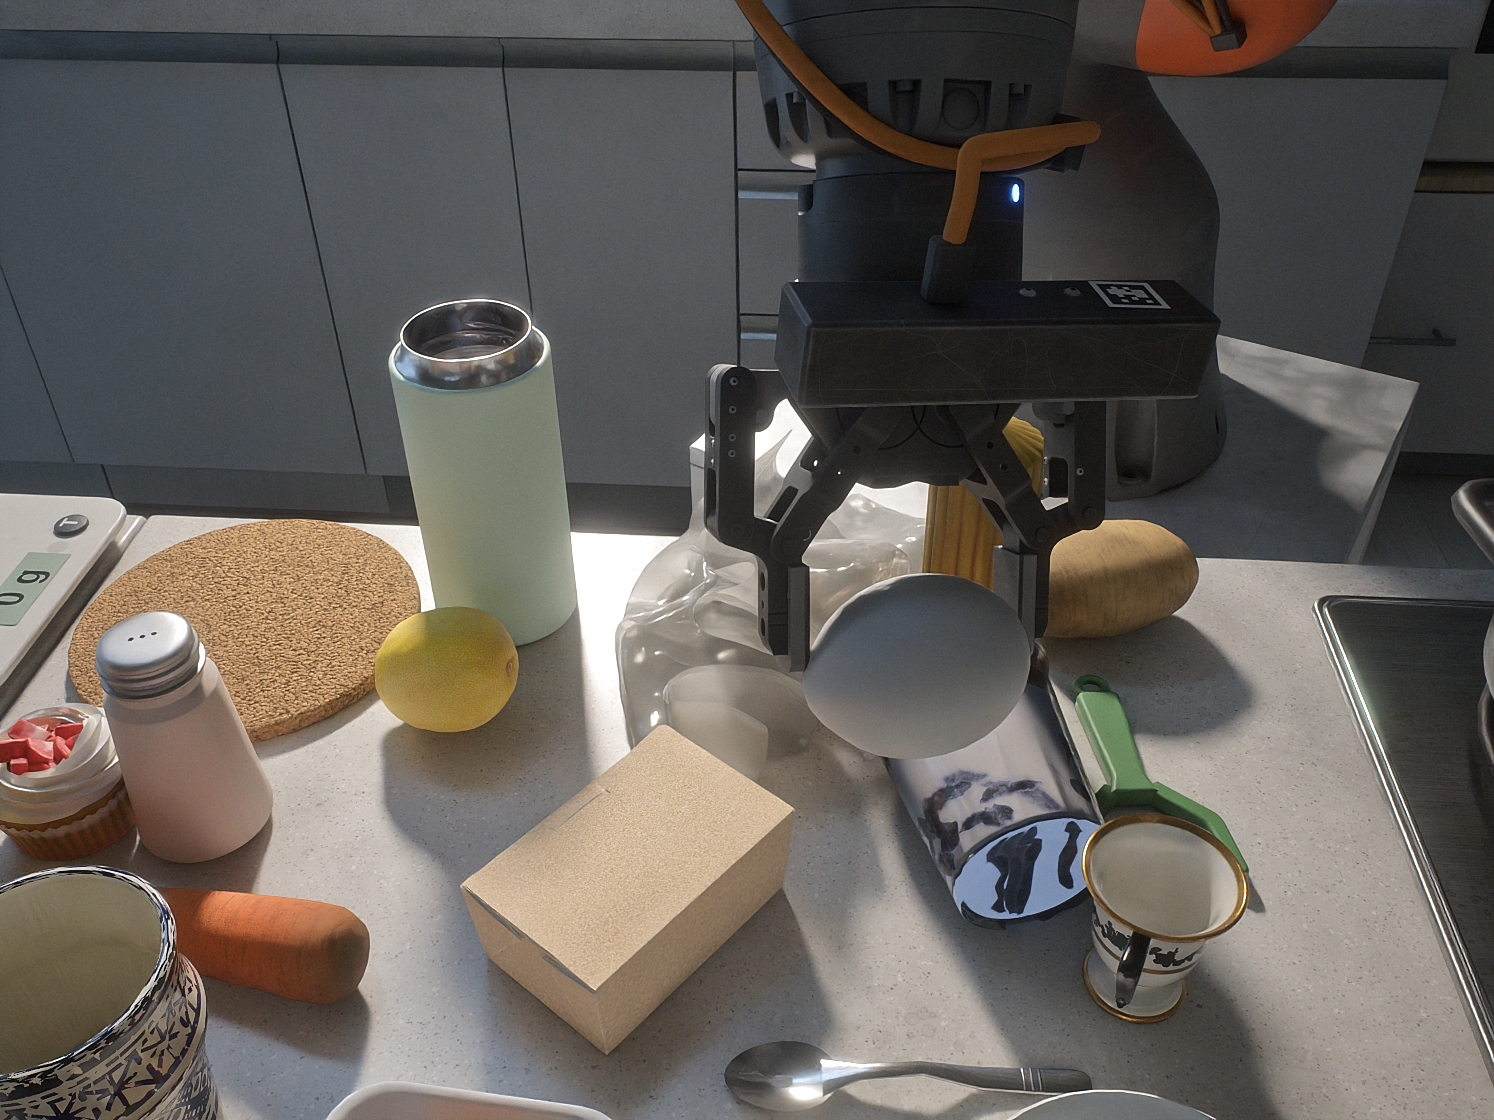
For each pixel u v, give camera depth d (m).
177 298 1.984
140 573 0.742
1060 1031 0.522
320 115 1.797
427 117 1.786
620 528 2.246
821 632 0.468
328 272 1.937
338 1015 0.532
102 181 1.882
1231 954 0.549
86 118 1.829
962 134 0.413
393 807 0.618
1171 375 0.397
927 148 0.409
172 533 0.788
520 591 0.681
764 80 0.440
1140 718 0.656
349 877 0.586
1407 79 1.652
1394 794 0.605
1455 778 0.612
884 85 0.406
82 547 0.748
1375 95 1.666
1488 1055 0.505
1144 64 0.853
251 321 1.997
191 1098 0.442
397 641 0.628
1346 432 1.047
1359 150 1.707
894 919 0.565
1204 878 0.513
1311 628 0.707
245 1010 0.535
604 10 1.664
